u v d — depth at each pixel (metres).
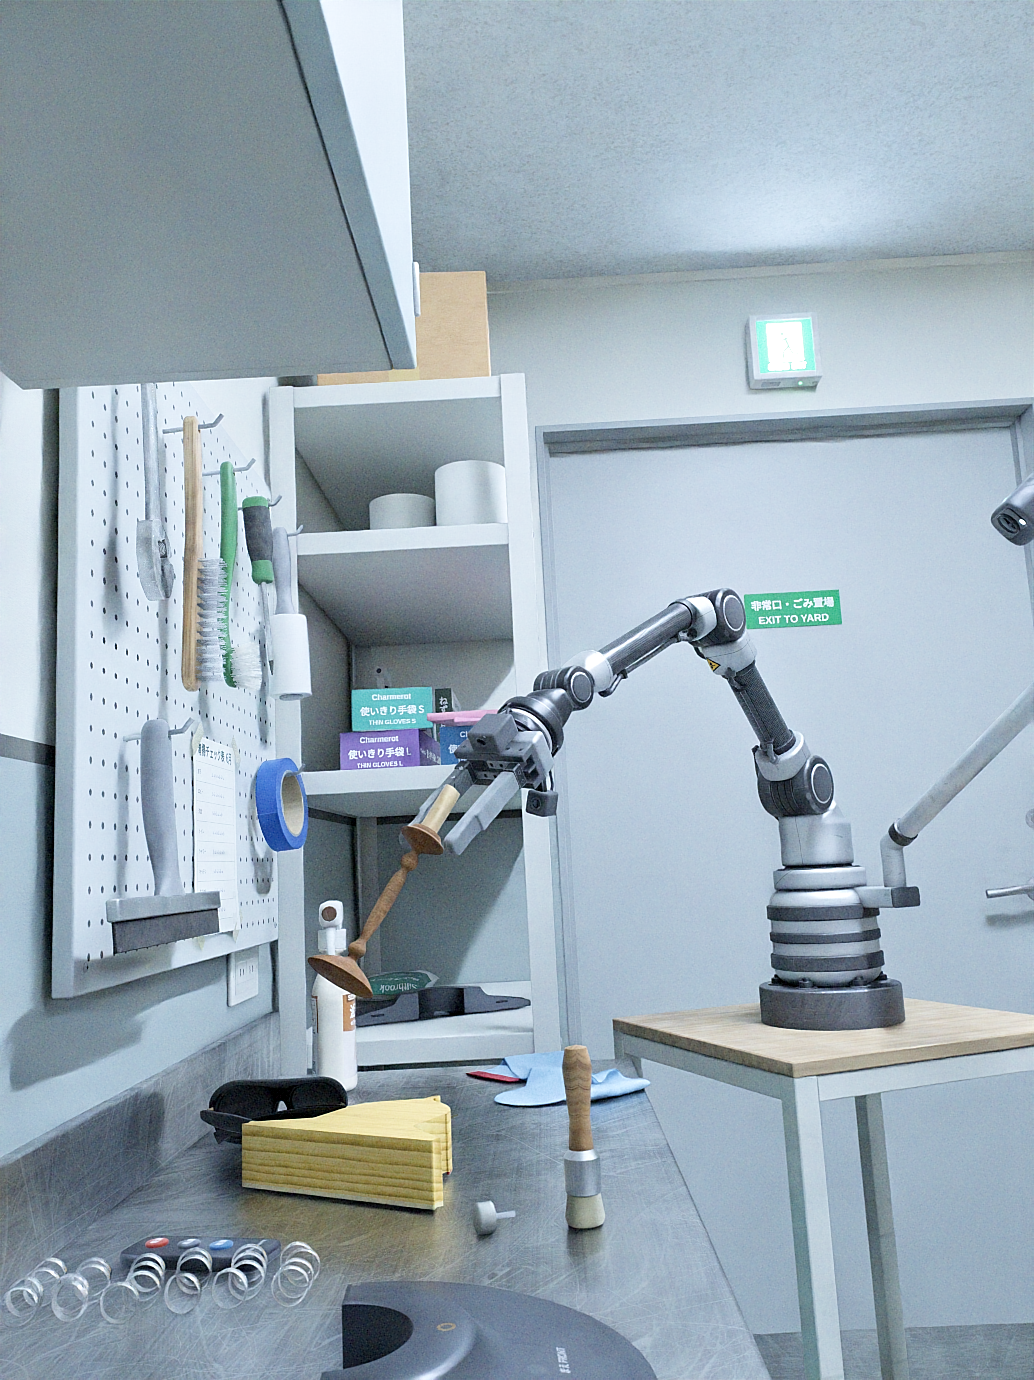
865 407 2.321
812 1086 1.154
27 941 0.810
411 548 1.586
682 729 2.318
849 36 1.718
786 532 2.378
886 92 1.849
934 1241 2.161
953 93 1.861
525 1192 0.864
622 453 2.411
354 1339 0.551
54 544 0.891
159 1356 0.603
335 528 2.182
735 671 1.347
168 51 0.497
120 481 0.965
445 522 1.660
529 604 1.566
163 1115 1.001
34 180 0.582
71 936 0.822
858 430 2.378
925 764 2.299
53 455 0.898
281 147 0.565
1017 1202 2.169
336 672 2.109
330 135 0.558
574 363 2.351
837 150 1.993
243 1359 0.593
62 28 0.481
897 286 2.364
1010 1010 2.223
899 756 2.302
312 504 1.963
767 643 2.342
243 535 1.368
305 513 1.897
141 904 0.839
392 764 1.600
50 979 0.843
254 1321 0.642
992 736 1.193
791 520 2.382
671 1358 0.567
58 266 0.662
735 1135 2.196
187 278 0.682
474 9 1.624
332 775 1.539
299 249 0.656
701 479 2.399
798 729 2.314
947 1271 2.153
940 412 2.335
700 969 2.245
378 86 0.671
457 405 1.641
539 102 1.826
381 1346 0.546
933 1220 2.167
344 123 0.549
